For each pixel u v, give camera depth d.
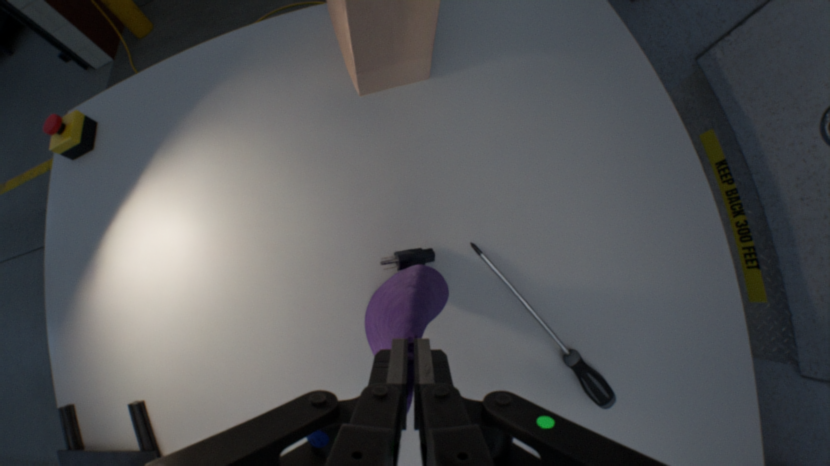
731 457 0.299
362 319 0.346
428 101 0.400
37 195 1.273
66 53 1.276
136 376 0.319
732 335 0.342
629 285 0.358
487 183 0.379
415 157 0.384
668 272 0.362
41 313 1.132
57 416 1.021
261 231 0.363
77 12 1.117
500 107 0.402
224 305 0.344
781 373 0.499
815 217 0.403
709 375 0.330
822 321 0.398
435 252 0.362
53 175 0.378
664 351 0.339
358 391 0.330
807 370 0.426
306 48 0.418
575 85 0.417
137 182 0.373
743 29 0.457
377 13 0.266
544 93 0.410
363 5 0.247
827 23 0.293
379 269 0.357
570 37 0.440
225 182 0.374
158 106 0.399
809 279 0.427
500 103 0.403
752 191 0.565
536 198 0.377
